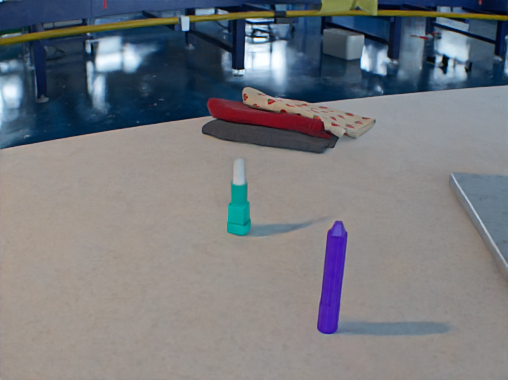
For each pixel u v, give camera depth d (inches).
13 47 224.41
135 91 154.59
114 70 177.97
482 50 241.15
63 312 17.72
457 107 41.15
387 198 26.59
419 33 269.56
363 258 21.64
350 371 15.93
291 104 35.11
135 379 15.17
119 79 167.06
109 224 23.37
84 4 138.09
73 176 27.73
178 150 31.20
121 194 26.11
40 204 24.83
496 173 29.88
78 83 163.38
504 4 208.20
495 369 15.67
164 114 135.88
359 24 282.54
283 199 26.09
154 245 22.07
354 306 18.83
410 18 322.04
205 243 22.41
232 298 19.08
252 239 22.81
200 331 17.39
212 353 16.46
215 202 25.60
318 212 25.10
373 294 19.48
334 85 165.11
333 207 25.57
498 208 24.34
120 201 25.45
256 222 24.08
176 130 34.21
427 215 25.02
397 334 17.51
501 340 16.95
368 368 16.04
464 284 20.03
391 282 20.16
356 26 275.36
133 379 15.16
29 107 141.49
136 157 30.15
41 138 119.89
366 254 21.91
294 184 27.61
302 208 25.35
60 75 173.32
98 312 17.90
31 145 31.51
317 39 234.67
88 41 228.26
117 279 19.76
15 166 28.71
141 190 26.58
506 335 17.17
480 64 210.34
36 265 20.18
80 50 210.54
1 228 22.59
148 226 23.37
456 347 16.77
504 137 35.58
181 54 200.16
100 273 20.06
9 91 157.01
